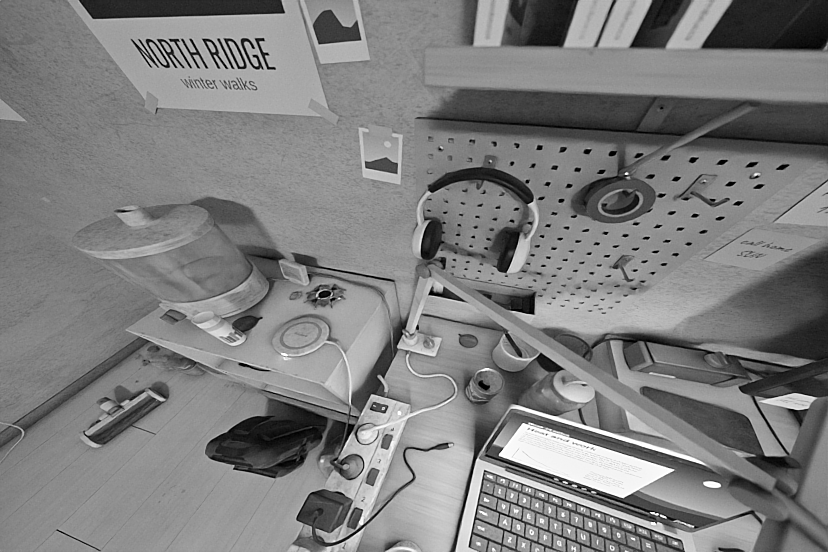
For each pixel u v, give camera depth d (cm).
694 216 33.1
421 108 30.8
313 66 29.9
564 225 37.3
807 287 37.3
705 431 41.6
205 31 29.7
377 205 45.0
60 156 56.2
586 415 52.6
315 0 25.2
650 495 36.5
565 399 38.9
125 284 122.5
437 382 57.4
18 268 93.0
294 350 46.1
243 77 32.9
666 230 34.0
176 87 36.2
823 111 23.0
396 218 46.4
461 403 54.0
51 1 31.4
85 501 88.8
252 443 76.9
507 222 39.3
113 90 39.4
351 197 45.0
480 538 37.8
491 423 51.1
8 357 96.5
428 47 11.7
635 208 28.9
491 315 26.1
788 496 14.0
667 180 29.2
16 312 95.3
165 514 86.7
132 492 90.8
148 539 82.2
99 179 59.7
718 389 47.7
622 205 32.8
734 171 27.0
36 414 106.7
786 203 29.4
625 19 12.9
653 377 49.3
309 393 65.4
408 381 57.4
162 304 46.2
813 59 9.3
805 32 15.2
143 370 125.4
